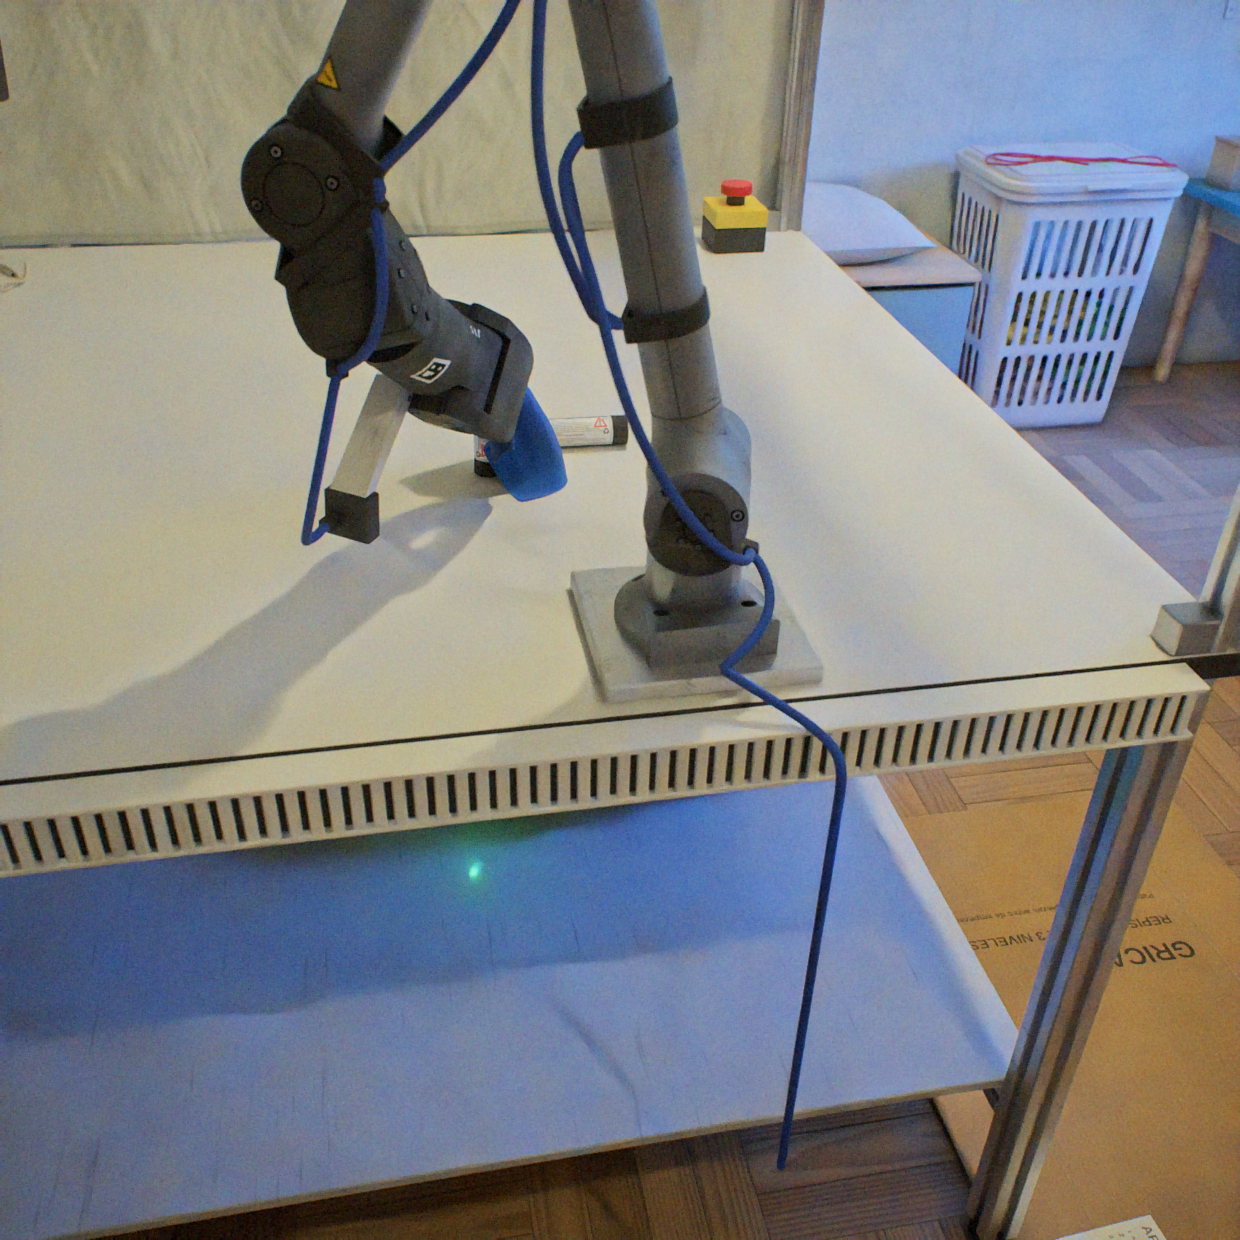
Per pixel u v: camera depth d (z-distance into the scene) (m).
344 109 0.671
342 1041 1.194
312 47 1.468
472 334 0.849
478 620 0.863
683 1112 1.139
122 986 1.243
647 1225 1.290
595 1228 1.286
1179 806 1.854
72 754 0.734
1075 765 1.927
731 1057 1.190
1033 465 1.090
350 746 0.749
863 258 2.618
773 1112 1.141
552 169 1.610
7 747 0.738
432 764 0.739
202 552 0.931
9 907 1.327
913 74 2.790
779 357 1.288
